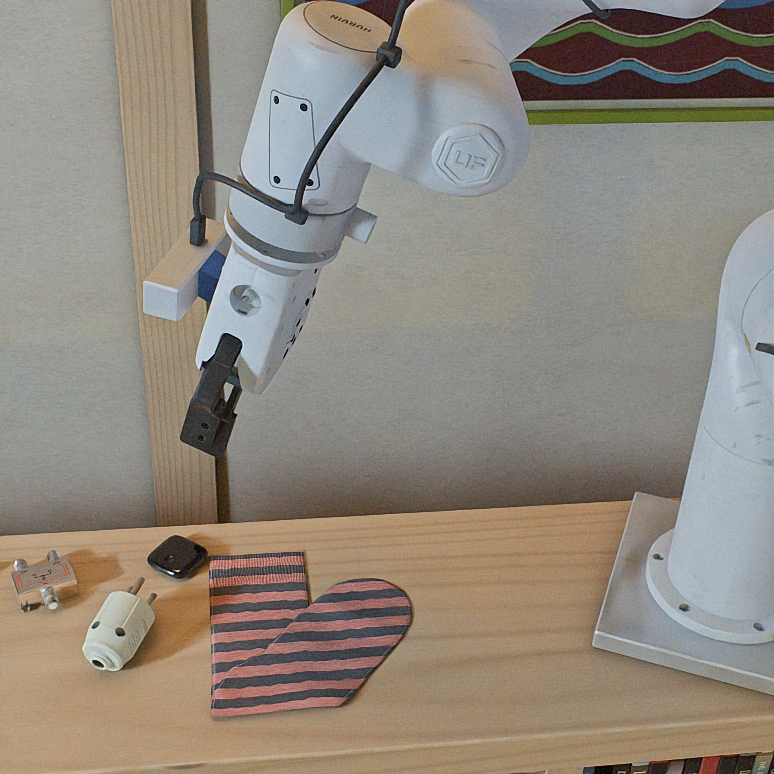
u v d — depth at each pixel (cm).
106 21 130.3
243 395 159.9
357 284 152.5
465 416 166.4
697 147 147.7
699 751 91.1
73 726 86.9
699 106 142.6
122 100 133.8
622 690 91.4
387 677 91.6
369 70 69.1
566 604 98.2
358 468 169.2
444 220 149.0
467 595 98.6
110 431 160.5
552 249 153.2
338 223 76.4
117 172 140.2
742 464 86.4
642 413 170.0
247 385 81.3
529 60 136.8
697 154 148.2
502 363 162.2
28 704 88.3
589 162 147.0
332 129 67.2
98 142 137.8
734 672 91.4
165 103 134.6
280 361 84.0
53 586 95.6
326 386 160.7
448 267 152.8
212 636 93.9
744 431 85.2
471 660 93.2
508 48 79.7
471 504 175.5
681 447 174.4
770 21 137.7
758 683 91.2
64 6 128.8
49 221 142.5
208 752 85.6
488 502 175.7
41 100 134.3
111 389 156.8
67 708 88.1
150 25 129.5
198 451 162.1
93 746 85.6
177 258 82.0
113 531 102.9
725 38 138.2
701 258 156.7
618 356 163.9
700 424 89.8
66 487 164.7
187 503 166.8
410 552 102.3
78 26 130.2
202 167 141.1
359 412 163.8
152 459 161.9
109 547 101.4
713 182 150.7
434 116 70.0
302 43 68.9
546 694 90.8
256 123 73.5
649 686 91.8
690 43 138.0
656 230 153.5
